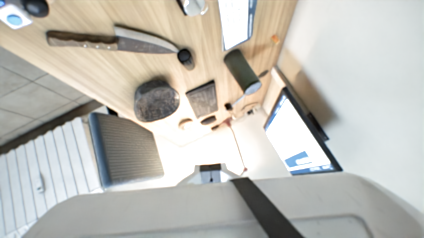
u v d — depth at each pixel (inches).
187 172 56.64
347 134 27.70
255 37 26.97
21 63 45.36
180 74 26.63
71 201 4.86
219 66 29.26
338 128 29.00
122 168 35.10
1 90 48.94
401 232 3.10
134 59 20.69
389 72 17.86
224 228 3.78
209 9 19.42
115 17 15.93
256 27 25.17
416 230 3.00
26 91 52.39
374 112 21.53
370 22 17.33
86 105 66.50
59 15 14.01
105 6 14.87
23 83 49.96
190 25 20.10
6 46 14.22
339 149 31.37
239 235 3.60
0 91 49.06
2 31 13.32
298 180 4.89
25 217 53.87
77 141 58.21
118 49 18.16
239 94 42.54
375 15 16.66
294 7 25.10
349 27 19.48
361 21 18.05
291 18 26.88
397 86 17.78
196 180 6.24
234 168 55.36
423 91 15.97
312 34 24.78
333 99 26.94
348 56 21.24
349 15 18.87
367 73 20.04
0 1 11.22
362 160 27.32
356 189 4.36
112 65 20.07
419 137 18.11
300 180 4.88
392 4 15.12
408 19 14.61
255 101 51.92
